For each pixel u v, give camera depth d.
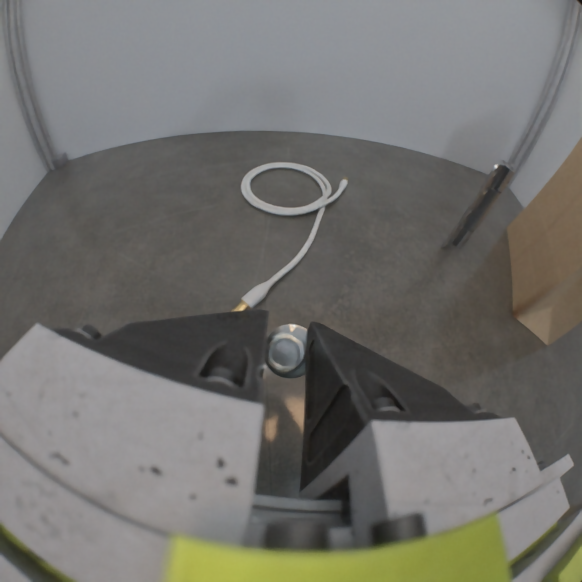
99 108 0.305
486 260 0.295
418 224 0.313
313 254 0.267
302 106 0.377
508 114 0.309
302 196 0.317
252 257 0.259
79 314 0.208
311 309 0.234
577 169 0.150
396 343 0.222
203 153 0.365
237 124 0.402
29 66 0.141
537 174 0.350
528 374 0.207
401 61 0.280
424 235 0.302
